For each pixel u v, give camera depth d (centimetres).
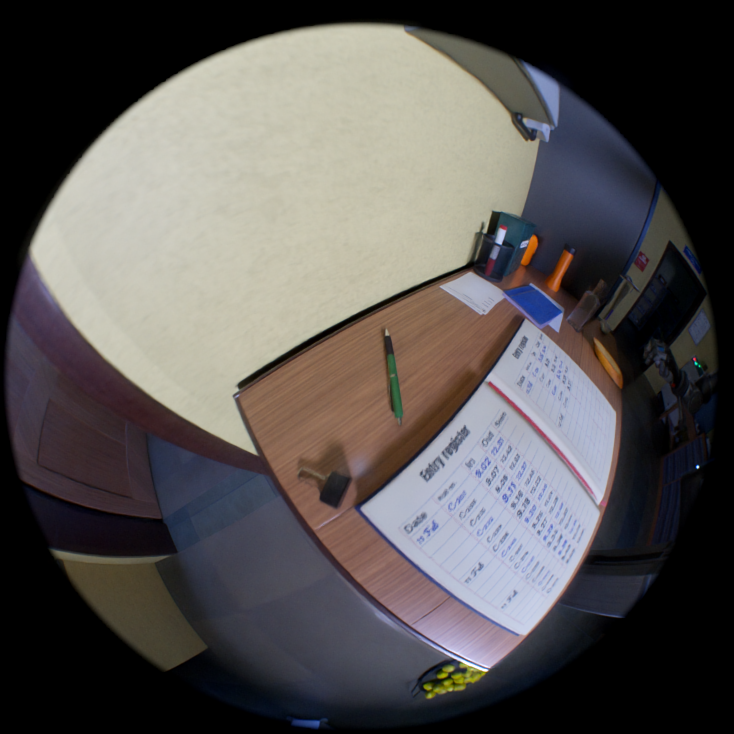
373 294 31.1
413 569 12.6
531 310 31.9
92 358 7.1
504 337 27.8
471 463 16.8
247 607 42.2
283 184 11.7
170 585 35.0
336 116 7.5
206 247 11.7
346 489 16.5
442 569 11.4
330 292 25.5
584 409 18.7
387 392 23.0
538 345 25.6
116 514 33.2
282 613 43.7
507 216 28.7
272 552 63.3
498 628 5.8
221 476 82.0
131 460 62.3
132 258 7.0
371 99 6.3
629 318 208.9
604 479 12.1
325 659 26.1
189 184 6.5
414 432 20.3
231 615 36.2
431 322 29.3
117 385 10.8
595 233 21.9
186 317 14.6
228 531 66.3
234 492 78.2
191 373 18.7
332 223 18.0
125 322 9.4
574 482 13.3
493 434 18.2
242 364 23.7
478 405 20.1
